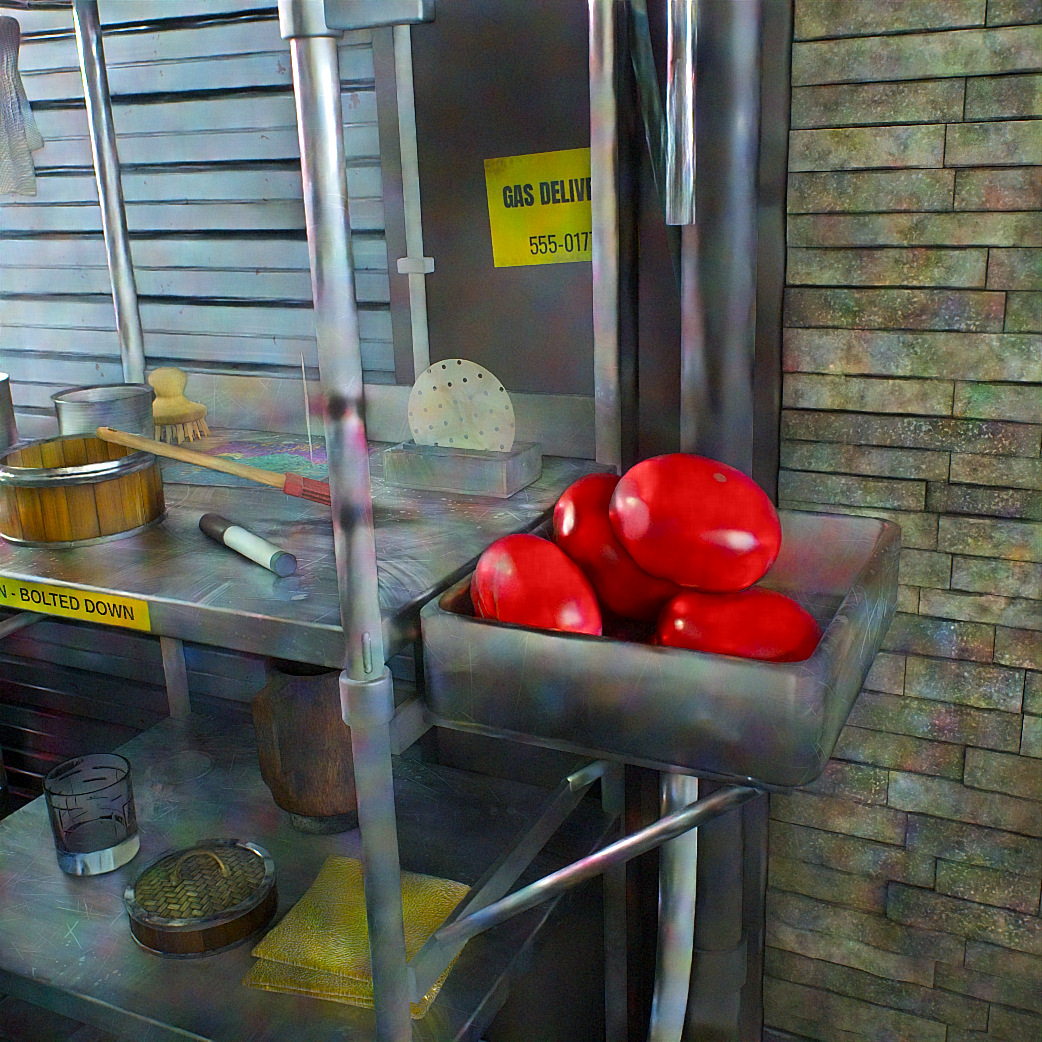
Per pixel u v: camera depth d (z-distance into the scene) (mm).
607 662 697
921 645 1066
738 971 1178
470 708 752
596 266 1051
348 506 712
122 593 820
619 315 1065
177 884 1057
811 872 1184
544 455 1140
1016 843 1079
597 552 768
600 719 711
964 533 1016
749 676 660
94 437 1016
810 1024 1235
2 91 1166
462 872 1121
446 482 1026
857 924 1170
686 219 747
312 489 973
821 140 977
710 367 997
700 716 681
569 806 1062
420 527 936
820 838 1168
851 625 719
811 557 927
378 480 1075
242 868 1081
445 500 1005
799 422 1051
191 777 1312
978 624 1042
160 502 972
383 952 807
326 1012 945
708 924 1160
